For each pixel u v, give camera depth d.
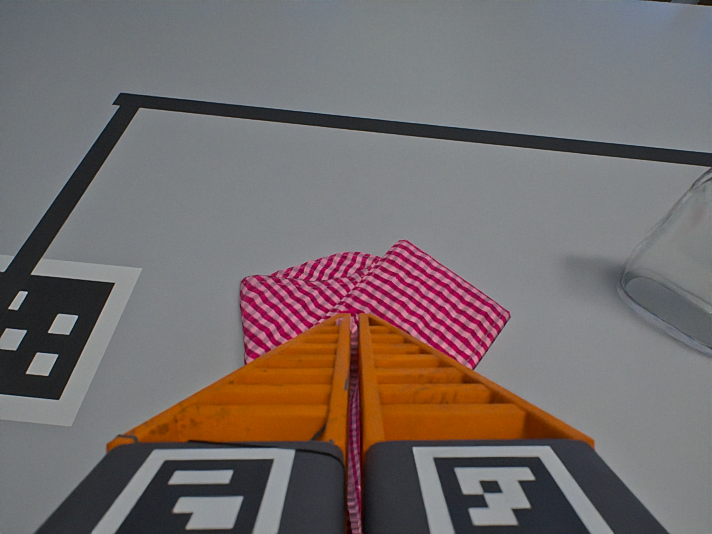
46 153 0.340
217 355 0.255
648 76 0.420
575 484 0.051
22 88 0.382
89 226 0.303
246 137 0.357
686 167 0.353
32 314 0.265
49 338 0.257
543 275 0.292
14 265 0.284
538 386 0.251
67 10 0.452
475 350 0.252
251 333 0.245
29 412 0.234
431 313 0.261
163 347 0.257
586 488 0.051
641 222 0.320
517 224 0.316
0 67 0.397
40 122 0.359
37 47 0.416
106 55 0.412
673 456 0.232
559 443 0.059
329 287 0.271
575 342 0.266
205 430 0.068
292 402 0.078
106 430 0.231
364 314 0.141
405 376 0.087
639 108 0.393
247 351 0.241
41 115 0.364
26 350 0.253
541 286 0.287
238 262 0.291
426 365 0.096
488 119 0.378
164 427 0.065
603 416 0.243
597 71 0.422
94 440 0.228
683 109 0.394
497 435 0.070
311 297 0.265
